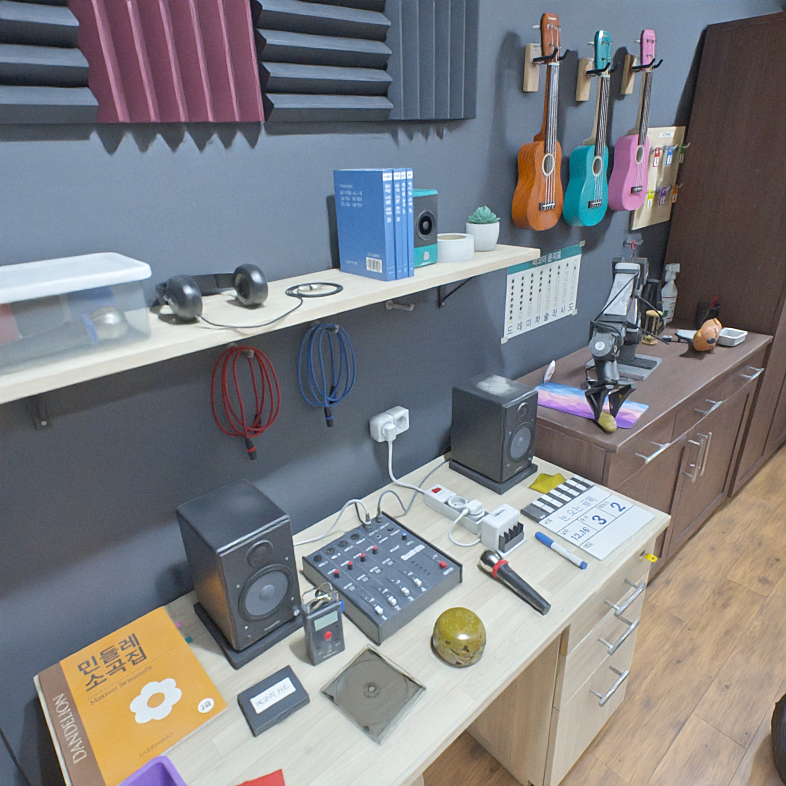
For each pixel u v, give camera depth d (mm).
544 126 1478
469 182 1460
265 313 928
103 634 1136
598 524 1329
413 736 882
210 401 1140
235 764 855
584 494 1441
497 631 1060
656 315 2051
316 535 1344
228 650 1021
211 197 1019
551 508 1381
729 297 2227
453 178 1416
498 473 1457
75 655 1045
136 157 919
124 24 827
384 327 1408
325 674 990
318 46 1026
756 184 2047
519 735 1430
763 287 2128
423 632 1065
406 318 1452
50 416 947
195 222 1013
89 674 1006
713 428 2047
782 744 1432
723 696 1706
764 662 1808
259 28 976
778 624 1942
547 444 1615
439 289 1500
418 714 915
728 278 2209
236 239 1075
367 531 1272
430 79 1226
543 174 1520
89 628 1111
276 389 1241
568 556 1222
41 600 1031
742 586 2106
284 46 987
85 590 1082
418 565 1163
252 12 966
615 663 1478
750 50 1946
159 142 935
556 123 1630
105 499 1054
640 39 1701
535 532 1319
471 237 1267
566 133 1676
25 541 981
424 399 1599
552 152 1515
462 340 1636
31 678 1063
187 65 907
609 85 1751
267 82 996
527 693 1350
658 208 2188
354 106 1112
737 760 1536
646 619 1981
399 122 1252
